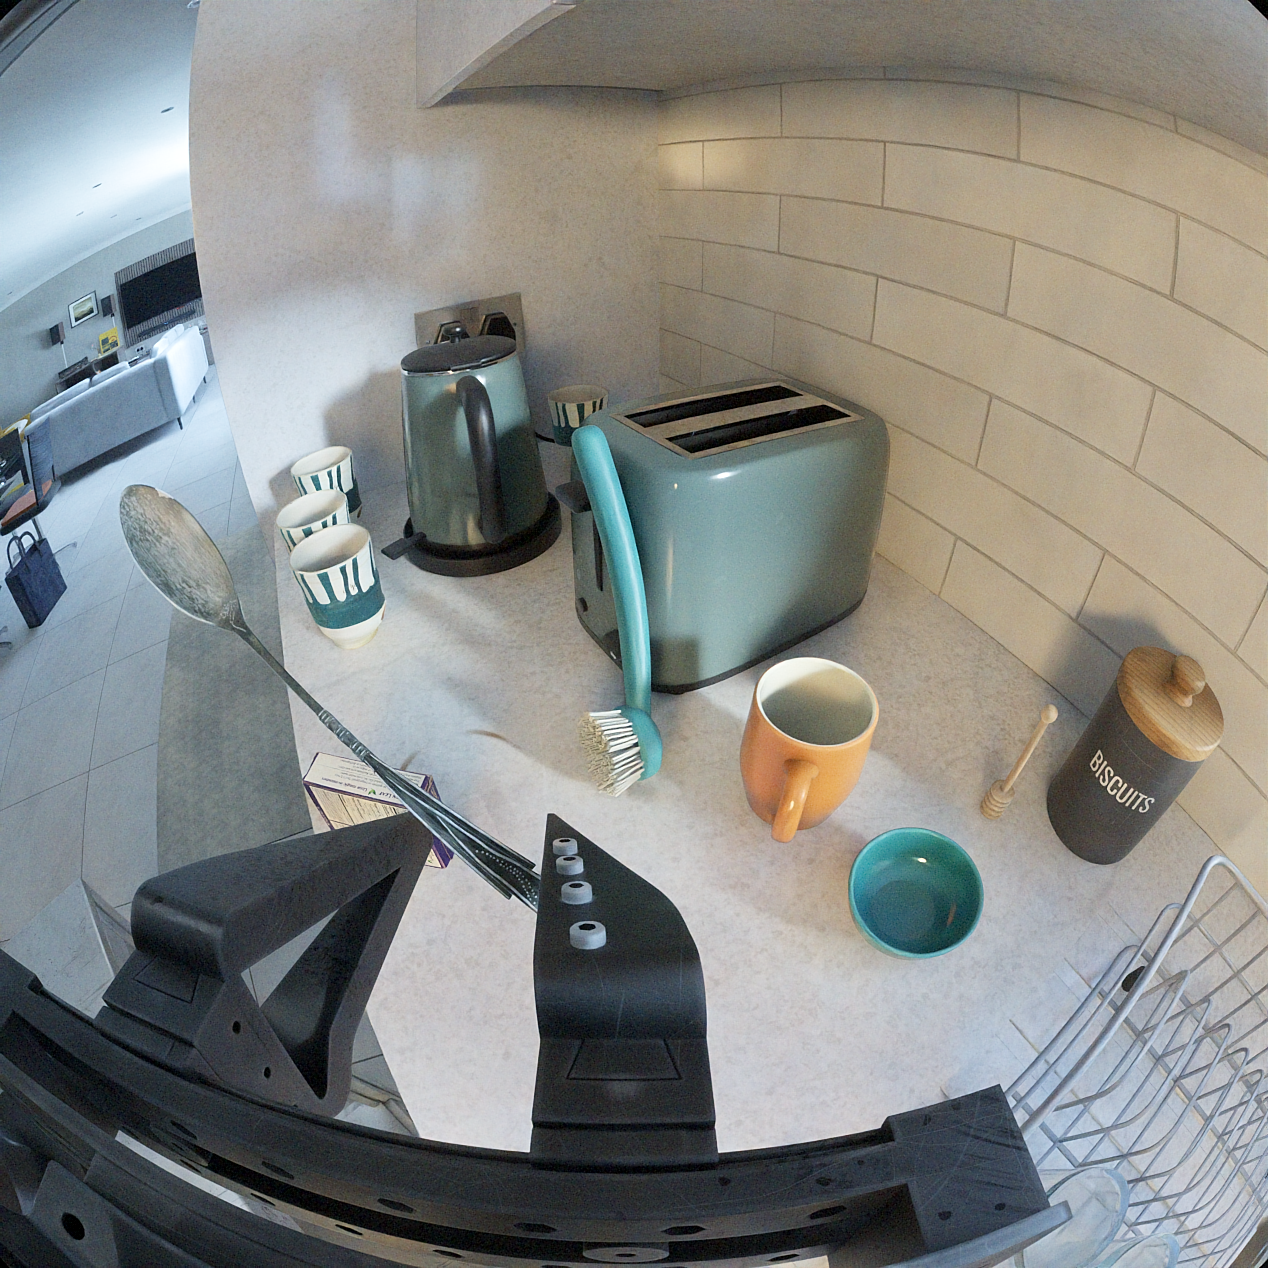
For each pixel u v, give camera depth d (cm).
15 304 386.0
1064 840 37.0
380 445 77.7
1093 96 20.6
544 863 10.2
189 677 182.3
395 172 55.9
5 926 94.4
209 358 612.7
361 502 71.6
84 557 258.9
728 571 43.9
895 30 24.6
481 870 12.8
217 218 47.4
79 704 170.4
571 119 61.0
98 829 131.0
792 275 60.7
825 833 40.3
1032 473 45.1
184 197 431.9
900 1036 28.8
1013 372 42.7
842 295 56.0
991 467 48.9
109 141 140.7
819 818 38.9
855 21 24.8
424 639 56.3
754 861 39.0
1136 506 36.5
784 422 48.5
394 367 72.3
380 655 54.7
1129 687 30.7
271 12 30.3
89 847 125.5
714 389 51.9
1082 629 45.1
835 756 34.3
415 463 58.7
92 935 29.6
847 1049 28.6
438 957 33.7
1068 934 31.7
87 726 162.3
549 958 6.6
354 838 10.8
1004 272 38.7
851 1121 25.1
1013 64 23.0
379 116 49.6
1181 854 34.2
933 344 49.0
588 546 48.8
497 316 72.2
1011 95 27.1
